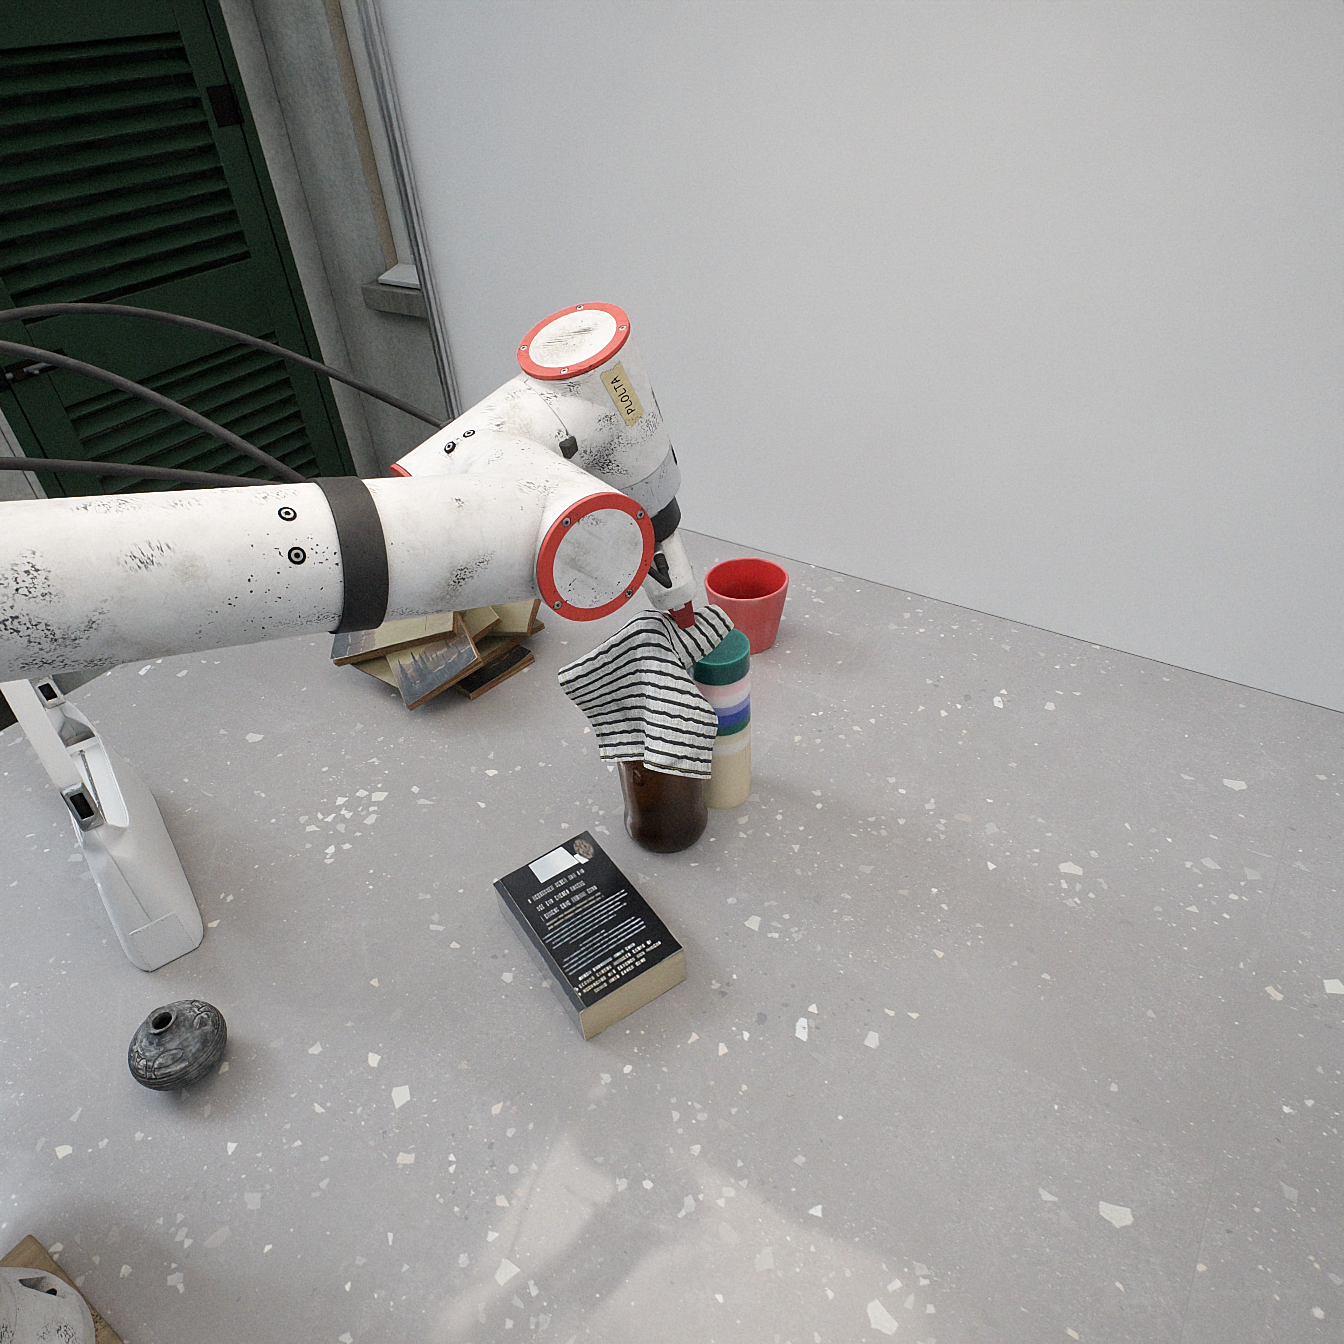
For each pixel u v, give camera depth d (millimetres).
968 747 1055
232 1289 659
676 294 1264
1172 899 875
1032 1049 766
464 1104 757
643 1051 784
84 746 965
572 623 1299
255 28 2147
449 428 603
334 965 871
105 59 2503
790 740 1081
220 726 1163
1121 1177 684
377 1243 677
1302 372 910
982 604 1256
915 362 1126
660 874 934
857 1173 697
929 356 1112
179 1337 638
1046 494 1122
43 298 1966
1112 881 896
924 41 939
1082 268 969
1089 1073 747
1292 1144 695
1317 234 846
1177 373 972
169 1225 696
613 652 827
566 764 1071
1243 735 1045
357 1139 739
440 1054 793
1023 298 1017
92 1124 762
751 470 1354
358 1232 684
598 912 844
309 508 442
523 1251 668
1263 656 1080
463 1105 756
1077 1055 760
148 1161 735
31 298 1953
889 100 986
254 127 2214
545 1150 723
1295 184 836
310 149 2275
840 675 1172
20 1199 717
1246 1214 660
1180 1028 773
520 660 1212
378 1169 719
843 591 1324
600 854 898
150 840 888
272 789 1066
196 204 2181
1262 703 1085
